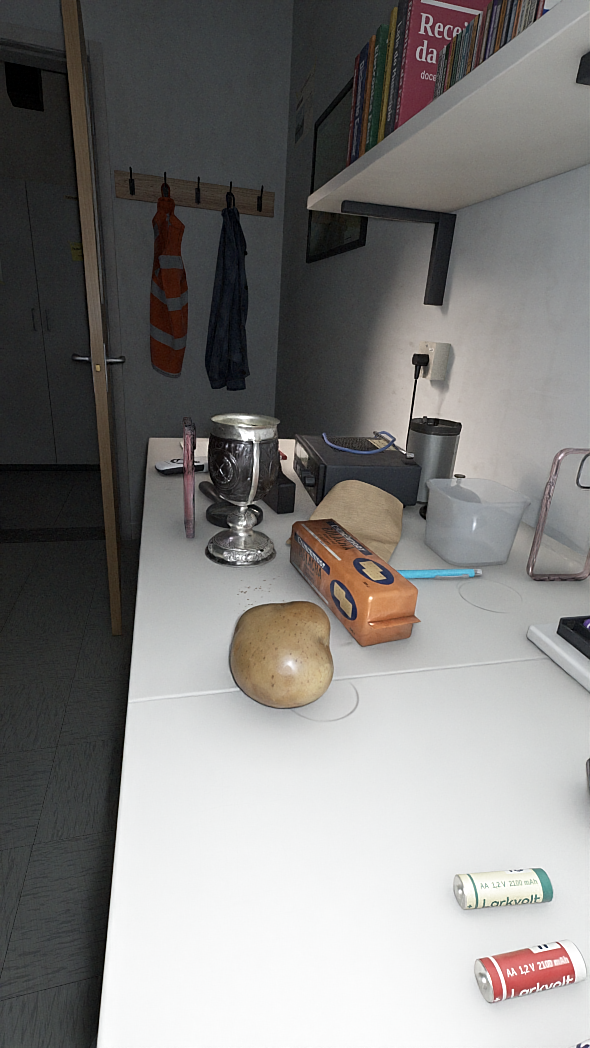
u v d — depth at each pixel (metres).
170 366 2.482
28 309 3.505
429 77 0.815
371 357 1.500
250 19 2.201
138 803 0.321
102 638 2.000
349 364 1.675
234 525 0.639
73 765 1.445
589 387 0.744
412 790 0.343
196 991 0.236
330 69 1.786
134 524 2.848
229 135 2.323
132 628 2.074
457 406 1.072
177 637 0.485
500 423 0.938
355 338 1.618
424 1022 0.232
